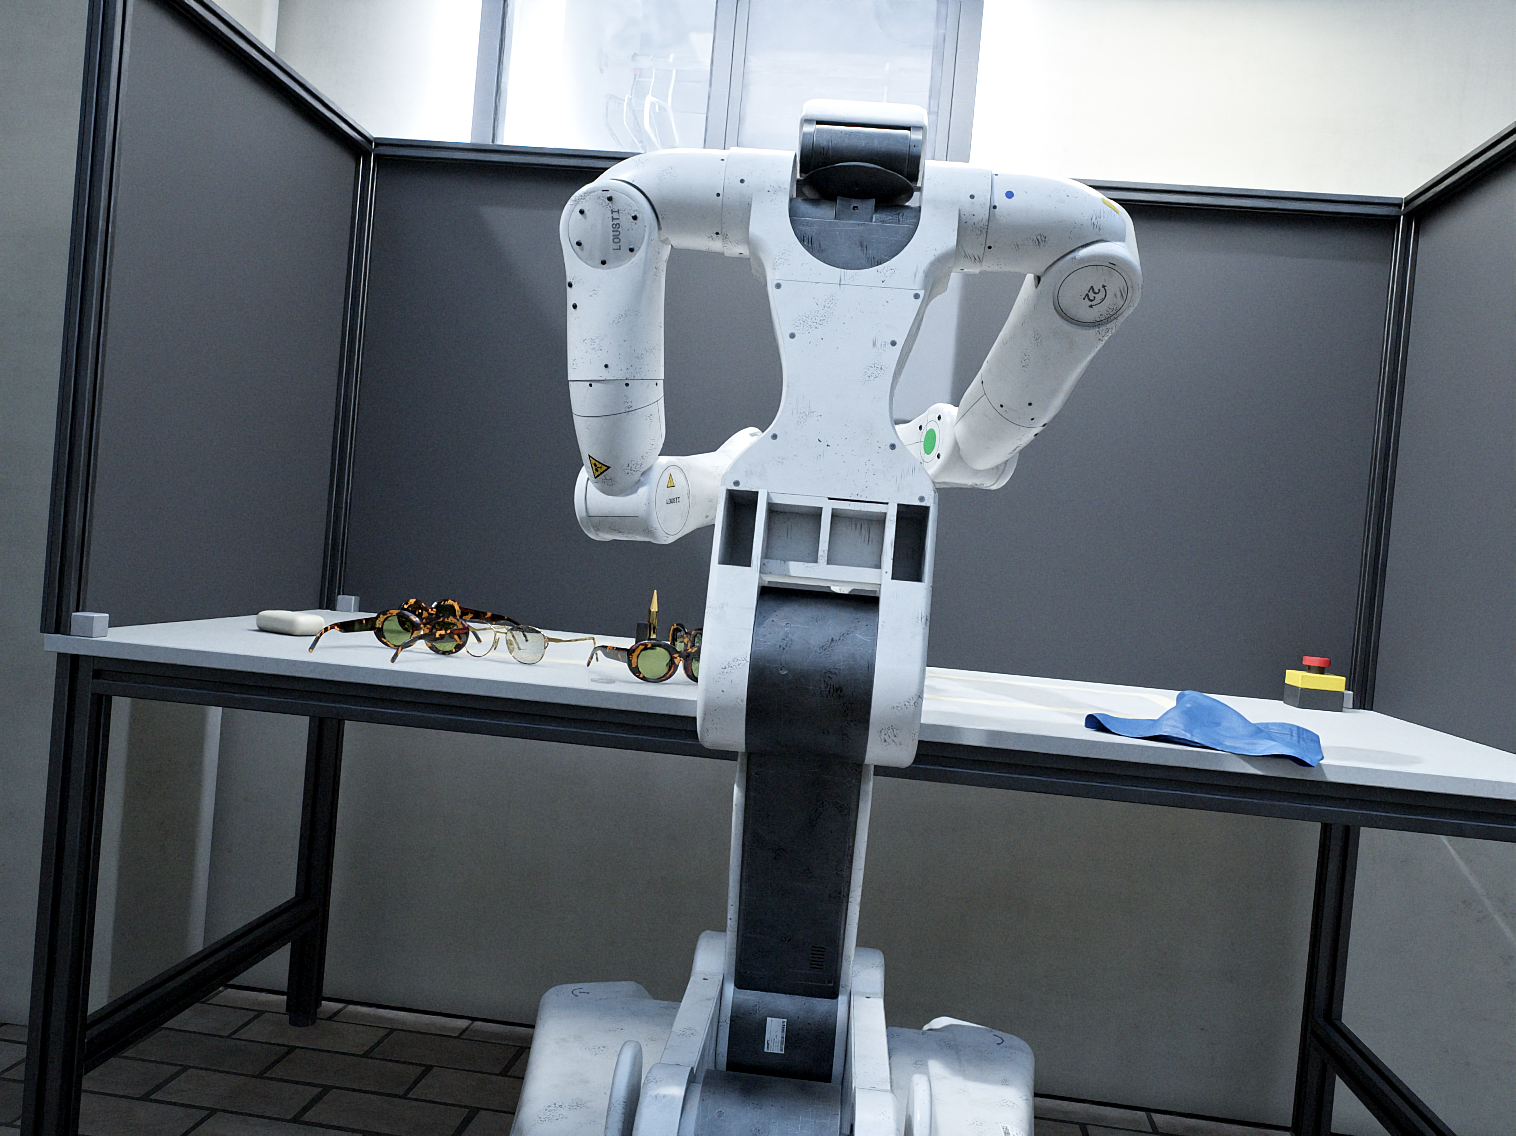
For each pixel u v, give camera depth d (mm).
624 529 1244
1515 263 1659
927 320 2083
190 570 1743
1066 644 2067
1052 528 2067
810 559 1173
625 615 2137
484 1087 1977
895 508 1111
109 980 2034
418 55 2247
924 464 1401
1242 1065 2100
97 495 1522
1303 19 2072
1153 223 2046
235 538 1857
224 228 1751
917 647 1085
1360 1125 2079
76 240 1437
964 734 1347
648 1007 1359
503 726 1406
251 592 1920
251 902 2298
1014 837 2139
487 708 1408
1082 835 2126
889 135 1193
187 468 1713
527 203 2145
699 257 2118
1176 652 2050
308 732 2136
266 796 2293
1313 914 2017
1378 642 1991
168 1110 1814
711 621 1099
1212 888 2102
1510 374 1646
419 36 2246
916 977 2160
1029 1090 1252
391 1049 2087
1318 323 2023
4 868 2050
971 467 1375
